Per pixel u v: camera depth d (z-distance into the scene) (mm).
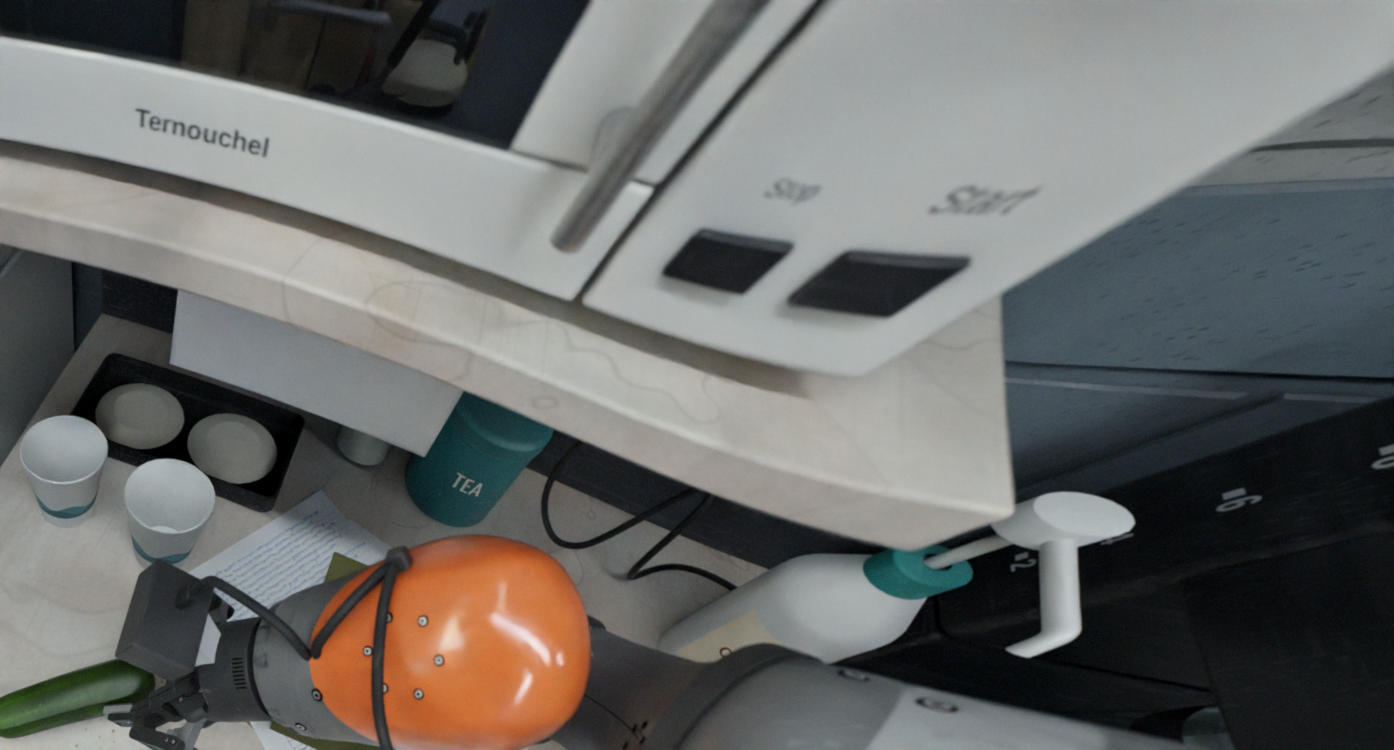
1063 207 195
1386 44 171
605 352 266
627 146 179
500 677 312
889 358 230
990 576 517
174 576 468
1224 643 421
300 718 433
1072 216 196
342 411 530
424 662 340
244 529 718
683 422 251
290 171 265
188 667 457
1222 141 183
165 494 676
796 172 200
